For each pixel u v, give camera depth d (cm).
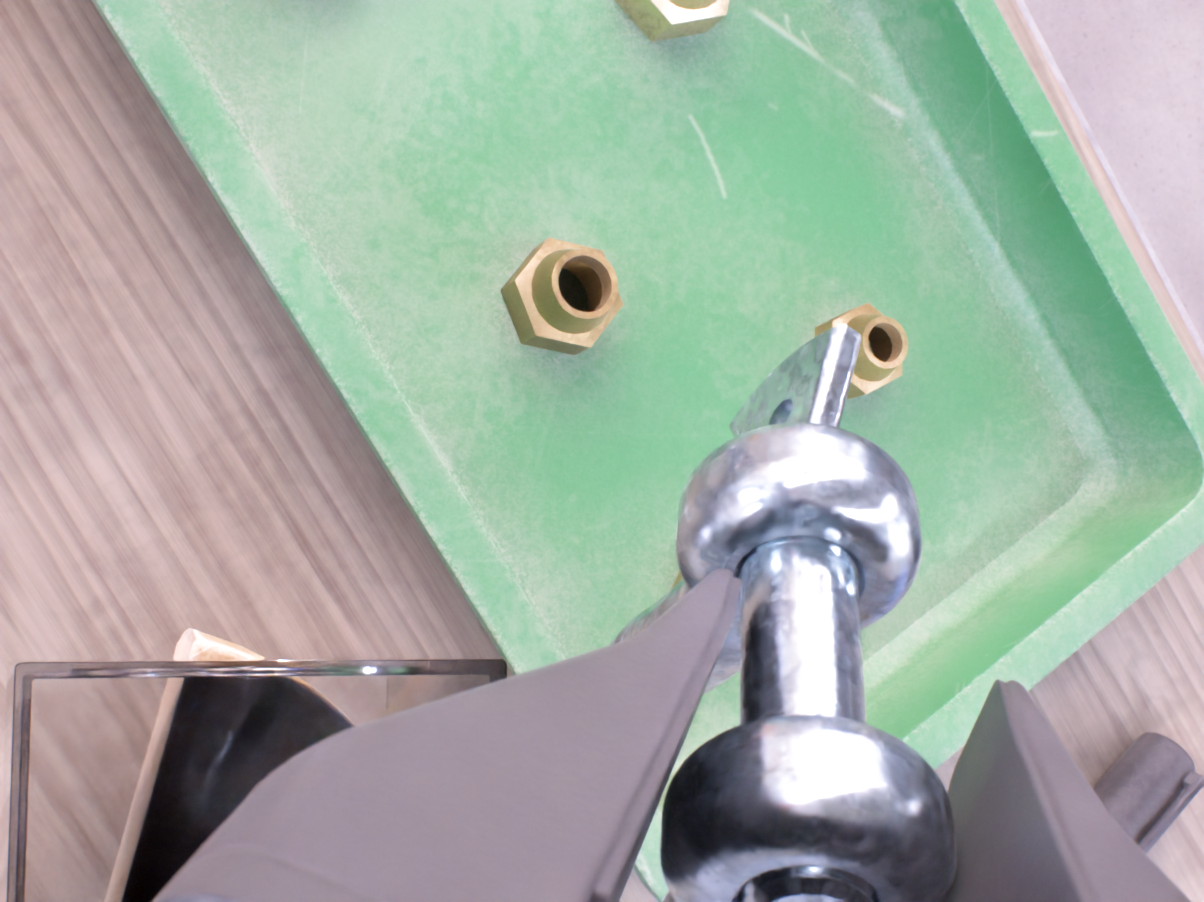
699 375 38.8
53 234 33.7
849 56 41.3
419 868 8.4
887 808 12.8
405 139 36.5
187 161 34.9
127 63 34.6
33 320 33.4
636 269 38.4
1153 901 11.3
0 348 33.1
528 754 10.1
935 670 38.9
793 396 17.9
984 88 39.8
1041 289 41.9
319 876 8.0
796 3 40.9
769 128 40.2
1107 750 42.9
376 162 36.2
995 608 40.4
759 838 12.9
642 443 38.0
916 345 41.3
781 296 39.9
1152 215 148.8
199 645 31.3
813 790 12.8
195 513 34.3
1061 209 40.0
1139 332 40.2
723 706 38.2
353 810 8.7
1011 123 39.7
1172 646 44.1
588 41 38.5
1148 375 40.7
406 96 36.6
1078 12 147.7
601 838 9.4
